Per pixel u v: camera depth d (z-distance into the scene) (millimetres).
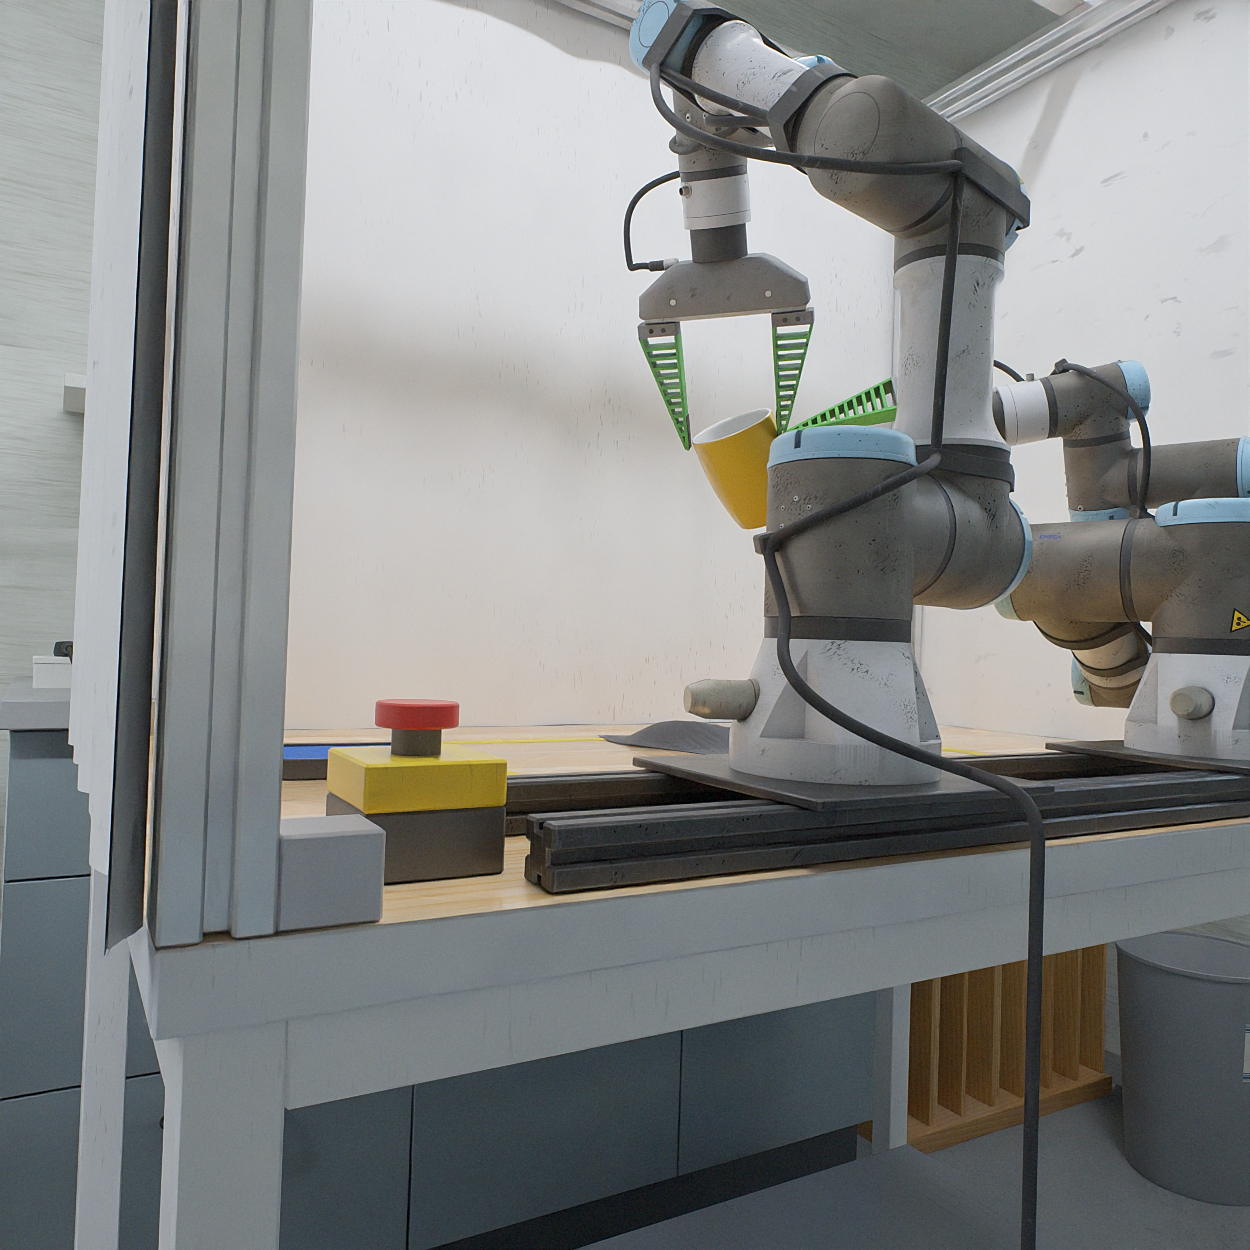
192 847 344
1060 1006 2239
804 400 1492
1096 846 599
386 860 435
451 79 1205
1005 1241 1273
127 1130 1196
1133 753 781
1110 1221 1729
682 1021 459
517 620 1245
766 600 606
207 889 355
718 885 459
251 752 354
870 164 592
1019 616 907
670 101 1366
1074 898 605
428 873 445
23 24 1605
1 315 1589
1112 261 1302
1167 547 806
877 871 508
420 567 1188
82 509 905
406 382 1178
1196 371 1196
